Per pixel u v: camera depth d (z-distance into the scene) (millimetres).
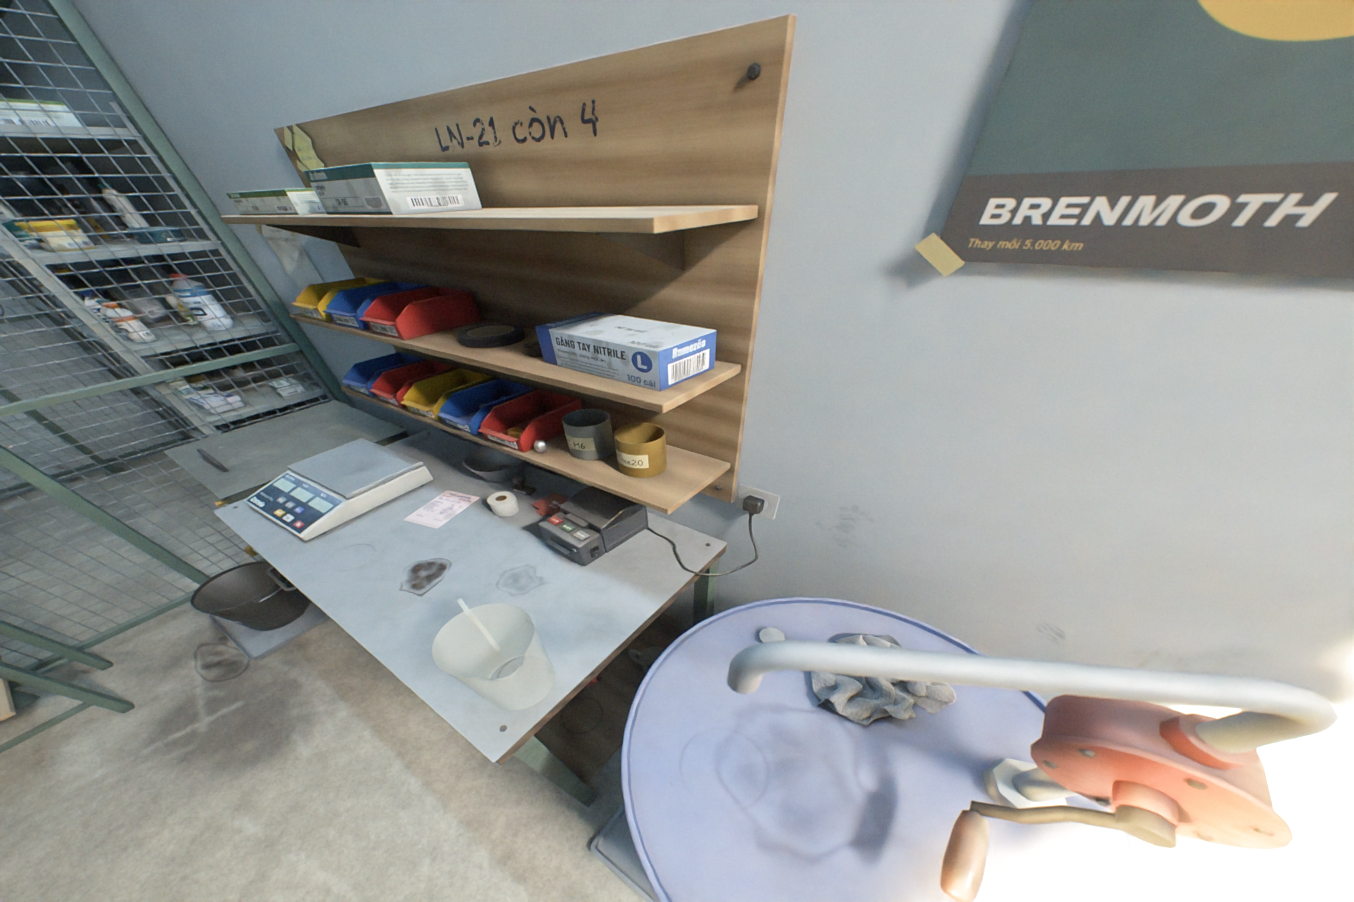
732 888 479
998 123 371
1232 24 288
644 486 765
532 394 967
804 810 536
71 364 2541
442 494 1170
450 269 892
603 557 952
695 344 586
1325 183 308
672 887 481
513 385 1031
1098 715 391
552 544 929
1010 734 599
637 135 526
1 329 2314
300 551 1003
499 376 1063
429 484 1215
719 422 766
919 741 596
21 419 2500
